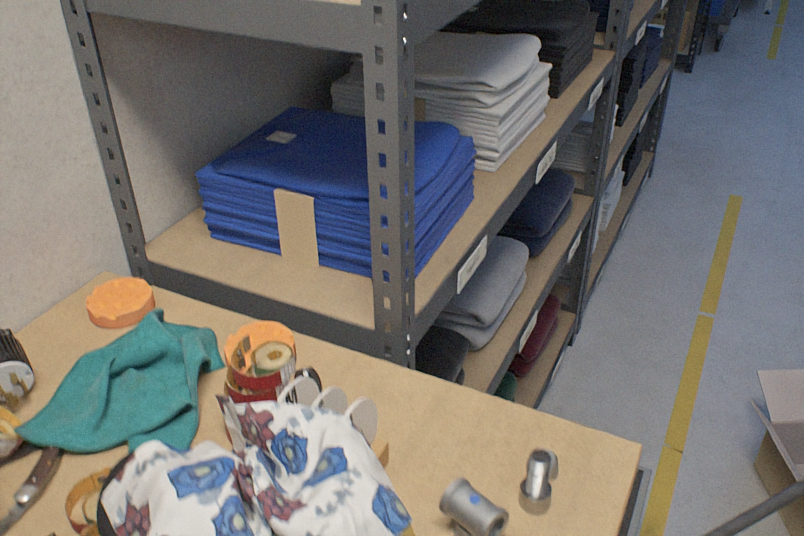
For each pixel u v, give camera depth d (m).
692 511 1.779
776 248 2.709
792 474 1.699
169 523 0.581
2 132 0.866
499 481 0.742
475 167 1.294
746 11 5.153
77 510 0.719
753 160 3.289
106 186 1.030
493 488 0.735
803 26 4.860
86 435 0.783
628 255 2.683
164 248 1.101
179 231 1.140
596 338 2.307
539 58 1.526
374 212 0.836
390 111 0.758
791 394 1.831
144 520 0.613
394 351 0.940
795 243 2.734
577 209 1.970
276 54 1.313
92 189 1.009
